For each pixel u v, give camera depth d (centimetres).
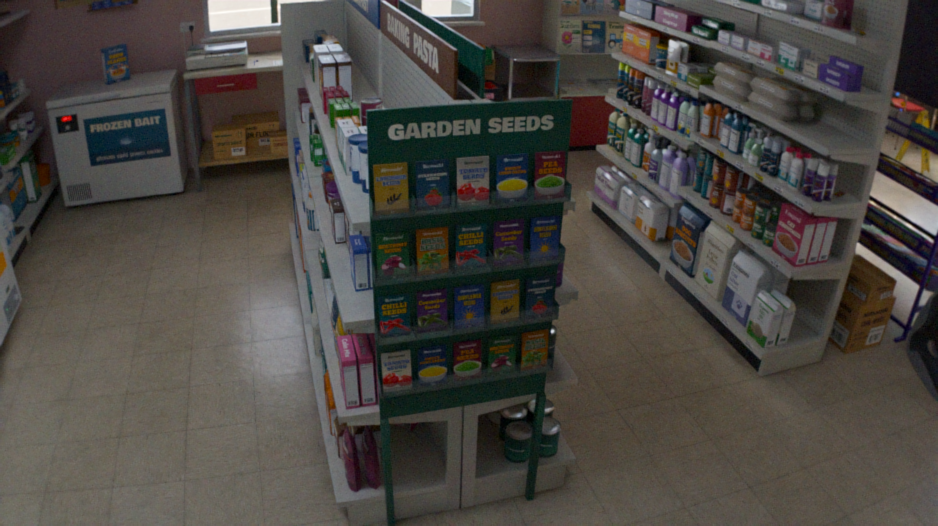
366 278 206.3
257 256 408.0
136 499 235.9
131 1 456.7
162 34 483.5
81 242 420.7
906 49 307.4
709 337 341.6
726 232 335.2
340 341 211.6
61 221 449.3
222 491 244.1
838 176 293.0
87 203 467.8
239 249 415.5
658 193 388.0
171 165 474.9
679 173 370.7
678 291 379.1
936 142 307.0
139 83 454.1
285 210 467.0
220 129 487.6
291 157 398.4
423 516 239.0
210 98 518.5
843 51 275.7
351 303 201.7
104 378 298.6
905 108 635.2
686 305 368.8
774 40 321.0
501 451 250.2
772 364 310.5
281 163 547.6
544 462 245.2
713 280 345.8
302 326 344.0
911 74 307.7
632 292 380.1
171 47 490.4
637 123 428.6
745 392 301.9
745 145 318.3
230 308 356.6
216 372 308.1
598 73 599.2
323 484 250.9
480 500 243.8
